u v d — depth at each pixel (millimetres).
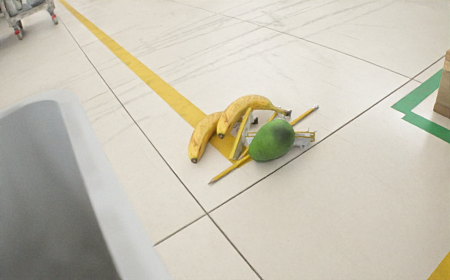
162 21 1412
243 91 778
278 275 394
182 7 1559
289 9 1257
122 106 822
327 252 407
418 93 657
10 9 1706
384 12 1099
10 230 202
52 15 1827
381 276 364
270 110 695
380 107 640
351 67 793
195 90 822
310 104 689
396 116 607
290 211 473
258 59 912
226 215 487
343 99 684
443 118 577
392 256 382
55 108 179
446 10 1061
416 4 1143
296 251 418
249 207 492
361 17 1080
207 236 461
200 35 1160
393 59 797
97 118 794
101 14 1824
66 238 232
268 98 735
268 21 1170
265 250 427
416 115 598
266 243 436
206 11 1419
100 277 268
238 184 536
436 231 394
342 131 599
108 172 114
